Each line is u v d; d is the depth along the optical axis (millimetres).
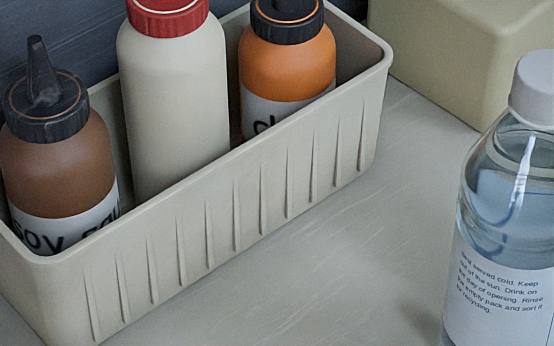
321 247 759
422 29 815
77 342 689
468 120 828
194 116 673
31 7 699
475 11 777
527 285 597
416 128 831
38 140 621
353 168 783
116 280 678
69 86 633
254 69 726
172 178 703
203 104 671
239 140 819
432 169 804
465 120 830
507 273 593
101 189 655
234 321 720
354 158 776
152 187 714
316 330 715
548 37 806
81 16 729
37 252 674
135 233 663
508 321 618
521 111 547
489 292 608
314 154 738
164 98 660
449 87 825
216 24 665
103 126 650
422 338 711
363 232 767
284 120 700
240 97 762
